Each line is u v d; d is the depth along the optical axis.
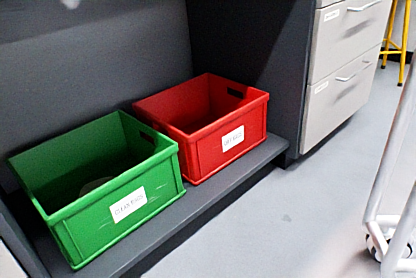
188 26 1.291
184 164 0.967
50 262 0.783
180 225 0.862
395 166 1.228
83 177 1.031
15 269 0.502
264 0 0.962
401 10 1.951
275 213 1.073
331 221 1.026
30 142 1.038
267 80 1.099
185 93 1.213
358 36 1.107
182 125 1.268
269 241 0.978
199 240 1.002
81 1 0.985
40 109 1.021
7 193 1.047
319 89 1.045
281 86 1.064
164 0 1.192
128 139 1.083
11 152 1.007
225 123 0.947
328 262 0.902
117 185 0.739
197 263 0.932
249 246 0.968
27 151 0.869
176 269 0.920
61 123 1.088
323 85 1.055
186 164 0.956
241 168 1.037
